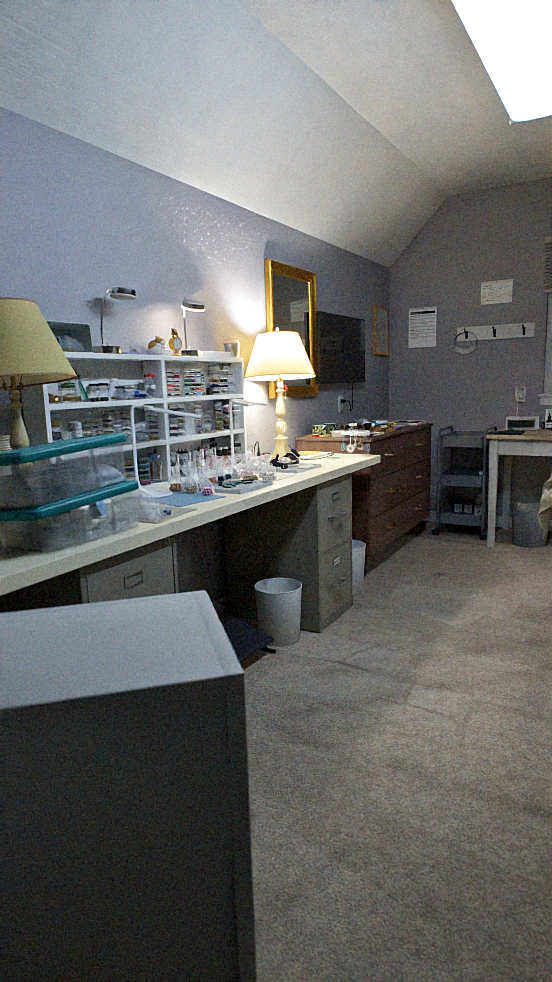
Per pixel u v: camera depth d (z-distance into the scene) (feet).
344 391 13.753
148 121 7.403
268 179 9.742
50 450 4.886
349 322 13.192
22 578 4.493
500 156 12.120
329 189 11.097
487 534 14.640
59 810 2.592
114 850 2.686
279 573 9.366
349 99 9.460
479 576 11.584
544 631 9.015
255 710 7.084
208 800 2.761
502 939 4.110
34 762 2.529
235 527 9.640
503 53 5.544
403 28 7.588
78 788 2.596
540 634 8.915
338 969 3.936
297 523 9.051
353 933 4.189
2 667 2.761
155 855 2.740
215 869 2.830
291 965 3.973
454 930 4.188
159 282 8.280
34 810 2.564
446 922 4.252
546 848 4.888
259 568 9.541
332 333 12.502
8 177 6.238
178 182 8.479
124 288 7.160
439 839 5.018
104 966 2.769
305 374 10.372
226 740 2.726
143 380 8.017
